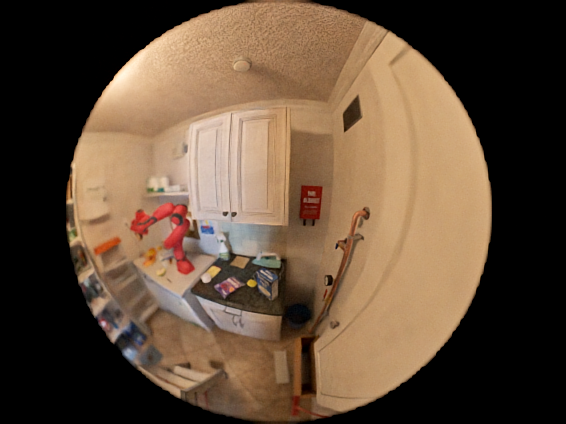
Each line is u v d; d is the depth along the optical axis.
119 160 0.493
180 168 1.004
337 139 0.750
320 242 1.071
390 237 0.165
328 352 0.247
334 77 0.394
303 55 0.266
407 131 0.098
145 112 0.380
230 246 1.169
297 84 0.524
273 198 0.653
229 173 0.633
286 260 1.134
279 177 0.621
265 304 0.628
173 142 0.927
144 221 0.558
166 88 0.290
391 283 0.140
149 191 0.940
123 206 0.651
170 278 0.717
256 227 1.079
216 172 0.645
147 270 0.682
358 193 0.535
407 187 0.125
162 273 0.690
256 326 0.710
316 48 0.202
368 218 0.441
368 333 0.135
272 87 0.566
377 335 0.108
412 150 0.100
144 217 0.608
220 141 0.590
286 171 0.606
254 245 1.133
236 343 0.760
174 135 0.903
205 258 1.120
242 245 1.148
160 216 0.640
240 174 0.639
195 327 0.810
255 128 0.556
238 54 0.243
